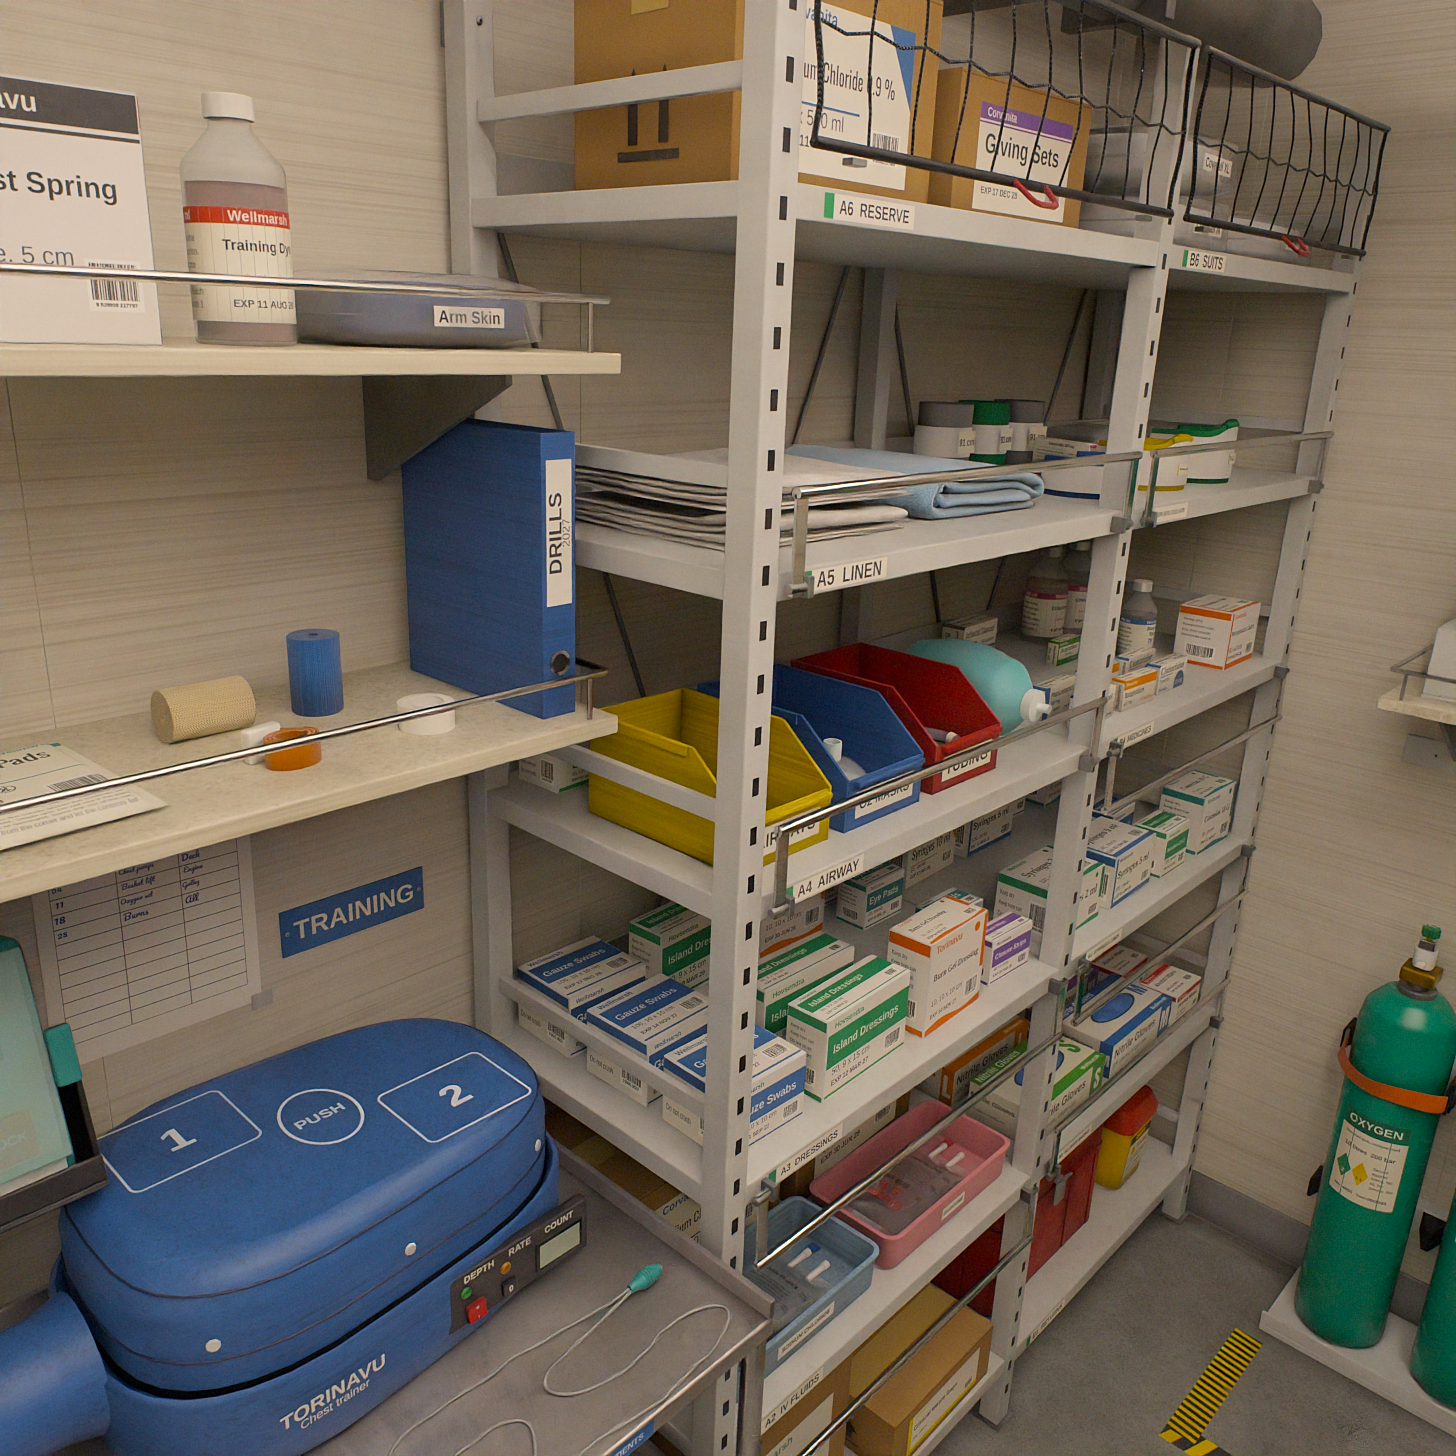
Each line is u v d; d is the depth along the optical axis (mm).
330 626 1279
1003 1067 2032
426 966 1484
